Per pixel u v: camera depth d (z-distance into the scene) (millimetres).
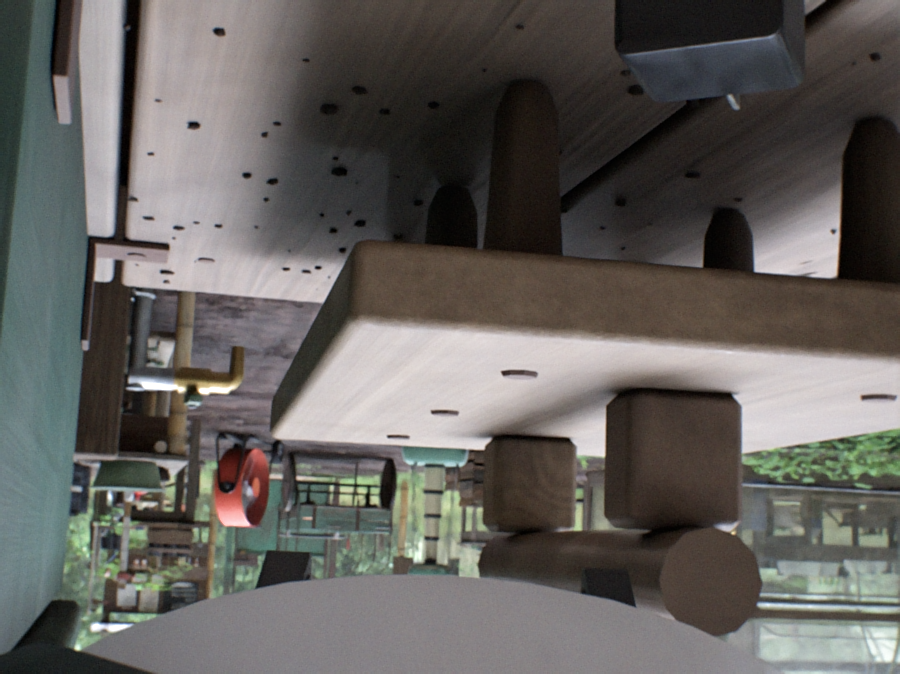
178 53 293
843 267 310
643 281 253
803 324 258
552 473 443
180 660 77
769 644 29212
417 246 246
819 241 439
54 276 263
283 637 77
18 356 185
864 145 312
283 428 458
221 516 10360
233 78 307
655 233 437
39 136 191
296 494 13186
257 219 440
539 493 441
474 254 247
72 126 287
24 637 317
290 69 300
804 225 419
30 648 81
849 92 300
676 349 254
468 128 336
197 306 4850
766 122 323
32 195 186
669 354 258
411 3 261
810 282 260
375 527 12115
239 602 84
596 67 291
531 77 299
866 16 258
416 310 243
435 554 10316
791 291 258
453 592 83
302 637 77
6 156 158
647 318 251
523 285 248
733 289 256
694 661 80
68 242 314
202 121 339
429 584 84
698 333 253
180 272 532
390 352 270
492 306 246
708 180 374
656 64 215
